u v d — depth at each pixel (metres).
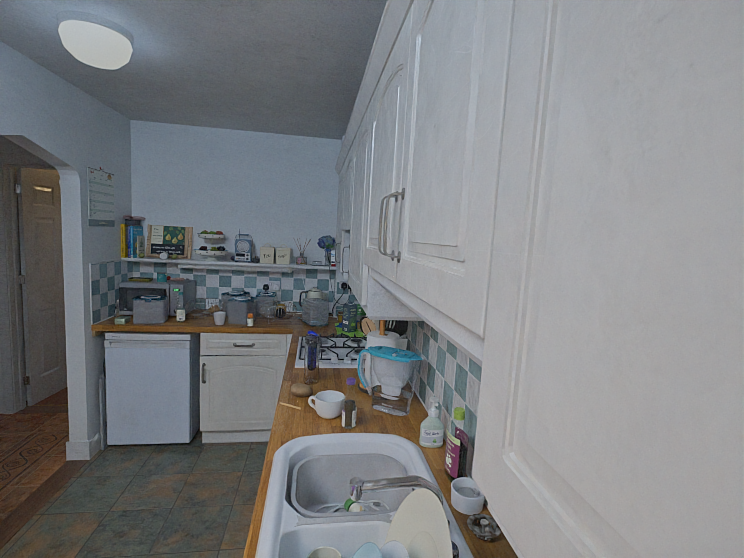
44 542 1.956
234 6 1.410
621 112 0.229
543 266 0.301
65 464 2.579
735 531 0.160
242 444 2.944
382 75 1.124
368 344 1.749
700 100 0.182
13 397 3.199
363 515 1.038
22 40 1.782
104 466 2.586
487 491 0.379
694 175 0.183
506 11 0.378
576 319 0.261
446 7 0.563
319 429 1.409
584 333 0.253
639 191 0.214
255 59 1.842
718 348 0.170
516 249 0.342
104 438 2.792
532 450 0.310
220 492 2.398
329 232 3.405
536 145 0.322
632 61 0.223
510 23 0.372
